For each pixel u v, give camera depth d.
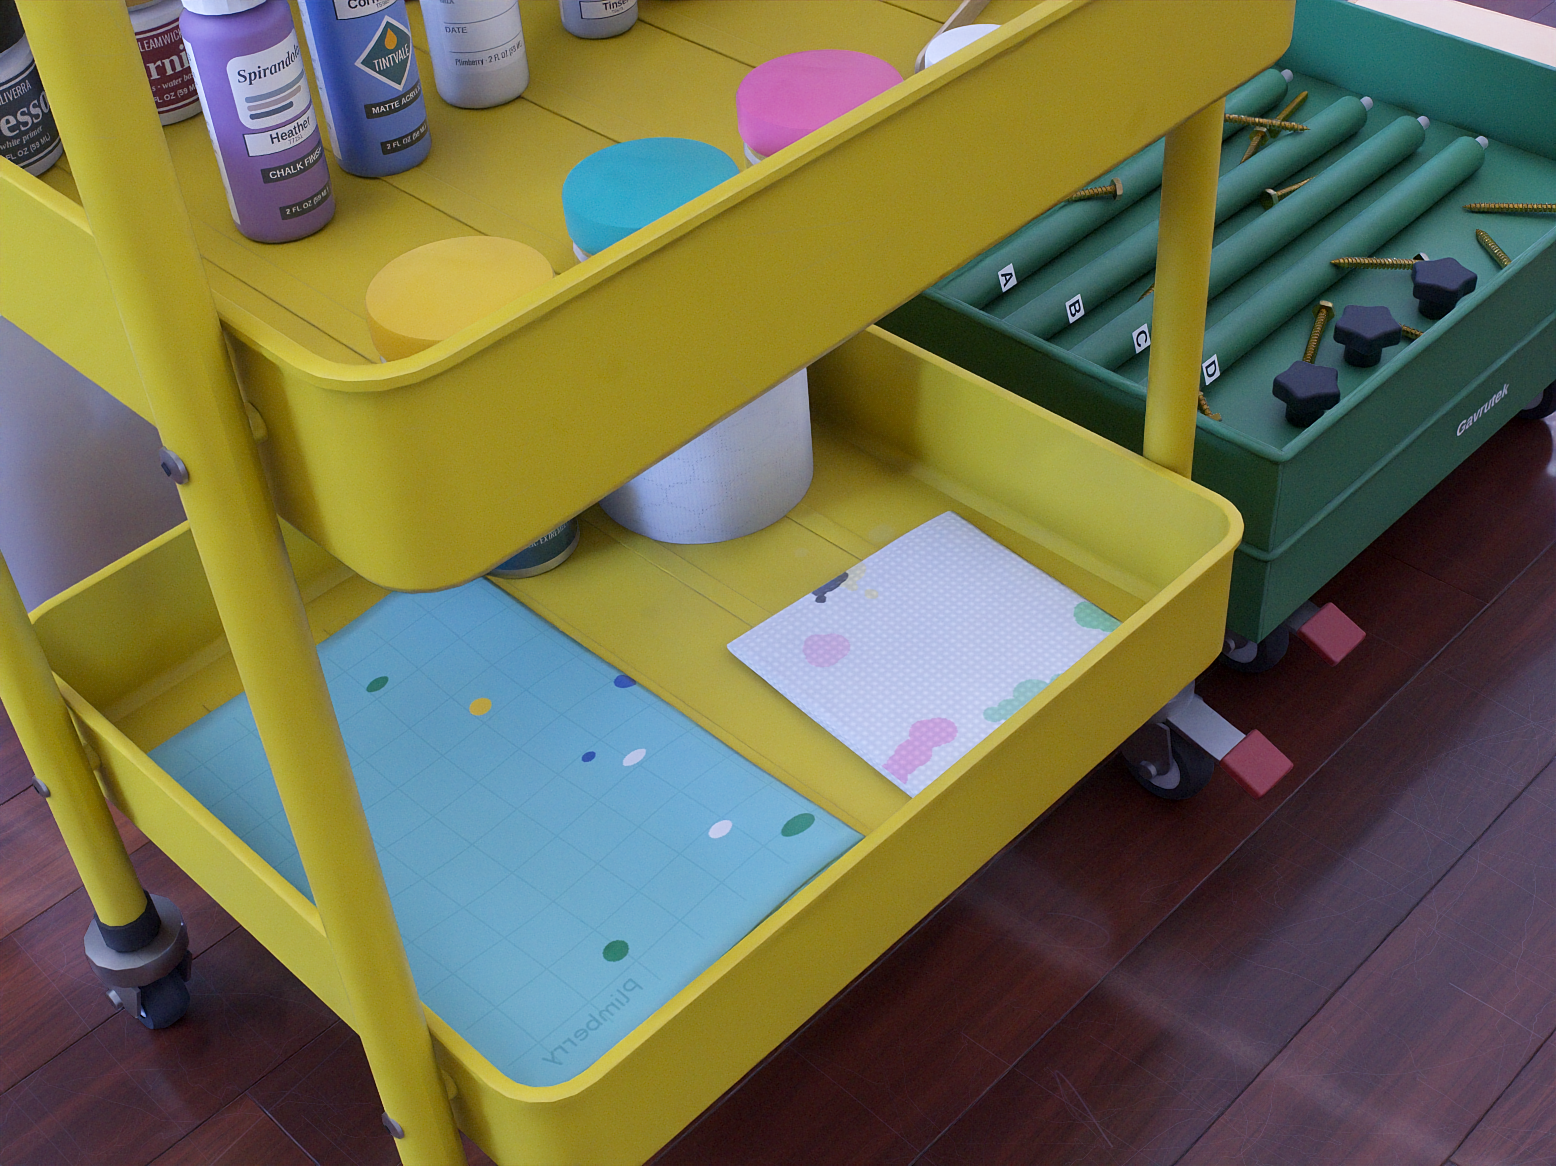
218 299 0.499
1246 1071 0.899
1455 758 1.030
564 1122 0.676
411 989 0.658
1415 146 1.195
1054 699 0.788
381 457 0.489
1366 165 1.166
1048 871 0.992
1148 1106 0.889
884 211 0.577
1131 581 0.933
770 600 0.943
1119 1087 0.897
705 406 0.558
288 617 0.544
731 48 0.732
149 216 0.459
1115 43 0.624
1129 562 0.929
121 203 0.454
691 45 0.737
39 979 0.980
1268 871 0.983
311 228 0.651
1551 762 1.024
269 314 0.621
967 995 0.939
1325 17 1.254
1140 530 0.912
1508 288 1.024
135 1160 0.900
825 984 0.761
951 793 0.766
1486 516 1.169
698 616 0.938
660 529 0.975
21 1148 0.909
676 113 0.700
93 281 0.553
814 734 0.876
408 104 0.667
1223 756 0.969
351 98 0.658
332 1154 0.896
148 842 1.044
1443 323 0.983
